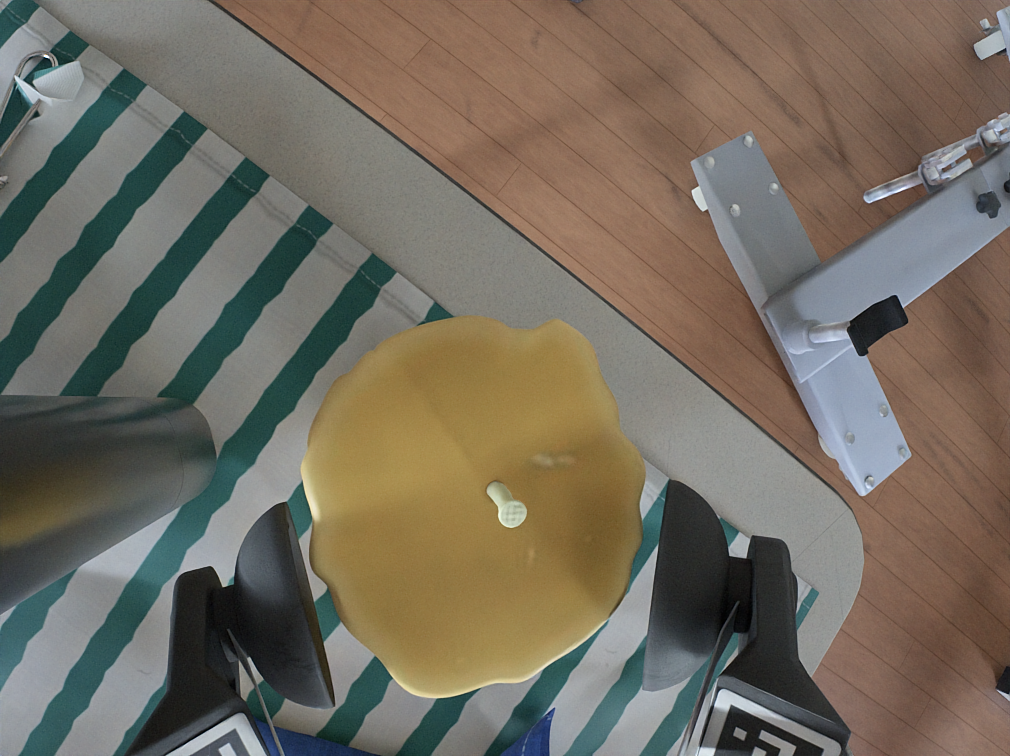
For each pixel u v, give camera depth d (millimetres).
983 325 1257
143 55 221
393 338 113
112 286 216
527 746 232
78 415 115
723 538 113
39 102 207
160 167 221
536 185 1032
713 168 941
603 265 1054
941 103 1257
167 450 159
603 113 1065
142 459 139
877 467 994
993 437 1254
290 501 229
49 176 211
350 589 110
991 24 1317
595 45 1066
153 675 215
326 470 109
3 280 207
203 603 103
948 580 1213
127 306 217
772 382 1123
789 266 966
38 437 94
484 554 115
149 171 220
